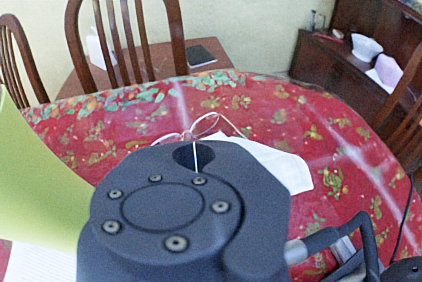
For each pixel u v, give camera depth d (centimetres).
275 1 116.5
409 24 68.5
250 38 130.1
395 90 37.7
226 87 36.1
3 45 19.8
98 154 21.8
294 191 18.7
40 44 76.2
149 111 30.1
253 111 31.1
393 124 65.7
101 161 21.0
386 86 72.6
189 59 88.3
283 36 137.9
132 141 24.7
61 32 80.4
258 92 34.9
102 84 70.8
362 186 17.8
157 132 26.6
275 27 130.3
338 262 9.1
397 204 12.5
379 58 80.2
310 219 15.7
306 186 18.4
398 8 57.4
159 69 76.4
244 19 118.9
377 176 18.4
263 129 27.9
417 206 9.3
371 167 20.0
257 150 18.6
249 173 5.5
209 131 27.4
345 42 117.6
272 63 152.5
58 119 25.6
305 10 128.0
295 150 24.4
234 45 129.8
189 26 110.5
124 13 36.3
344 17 125.9
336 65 103.9
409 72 32.4
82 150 21.7
